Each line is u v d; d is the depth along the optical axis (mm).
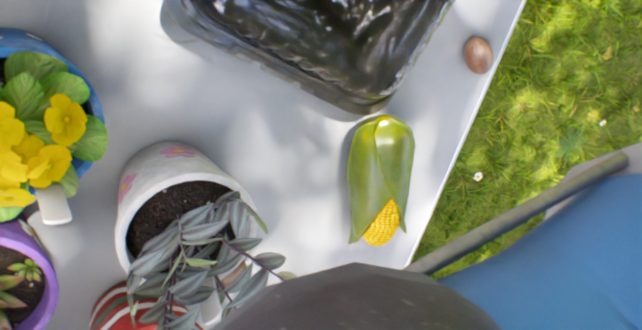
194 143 600
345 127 658
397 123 628
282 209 673
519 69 1662
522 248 78
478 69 663
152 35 540
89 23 516
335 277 65
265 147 632
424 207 752
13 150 405
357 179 645
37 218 572
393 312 58
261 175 644
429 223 1784
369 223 661
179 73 564
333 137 658
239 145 619
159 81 560
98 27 520
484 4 658
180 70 563
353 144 640
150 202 524
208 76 576
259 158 635
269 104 612
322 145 657
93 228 598
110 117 557
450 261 75
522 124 1754
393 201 646
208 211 504
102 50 529
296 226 691
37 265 501
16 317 520
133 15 527
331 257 730
